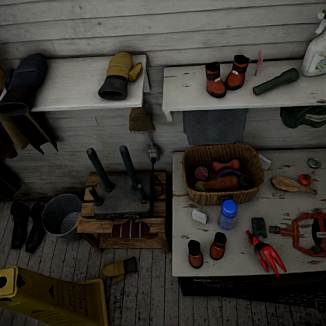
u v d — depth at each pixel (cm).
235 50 104.8
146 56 105.9
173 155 155.8
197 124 116.9
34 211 197.6
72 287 138.4
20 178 188.2
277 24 95.7
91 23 97.5
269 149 154.1
